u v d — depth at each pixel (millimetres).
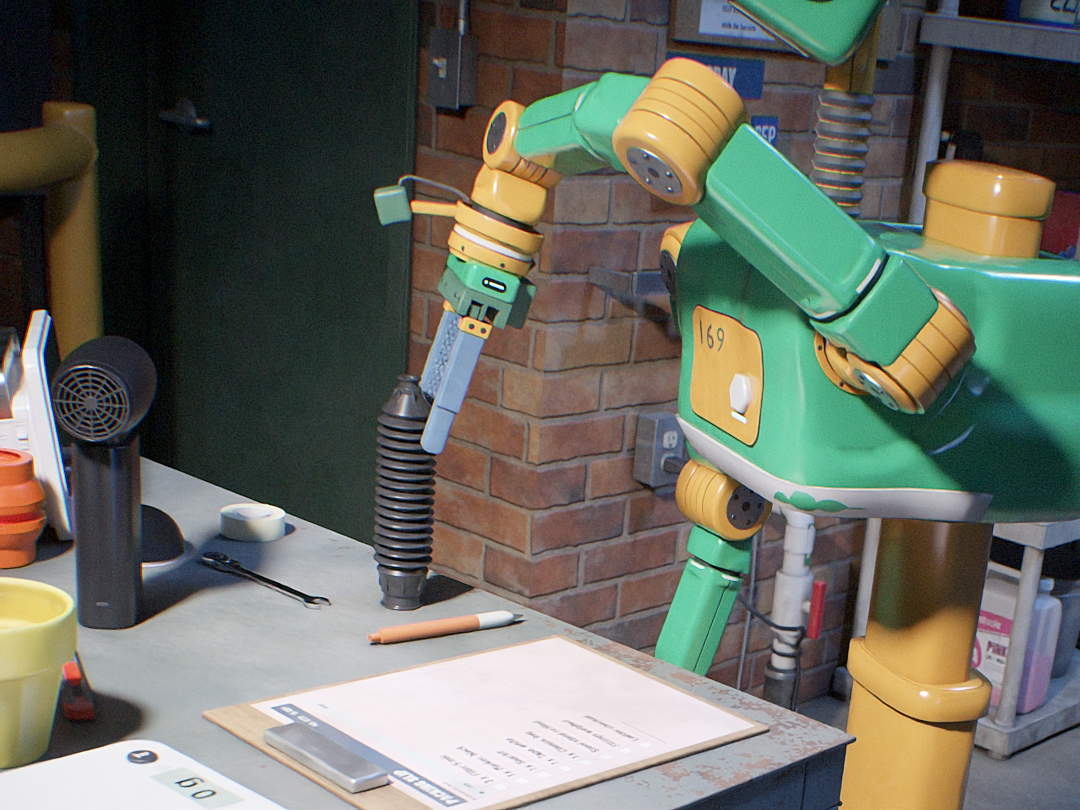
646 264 2993
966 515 1419
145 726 1187
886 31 3276
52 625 1076
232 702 1241
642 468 3115
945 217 1467
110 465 1295
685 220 3035
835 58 1314
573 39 2710
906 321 1243
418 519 1428
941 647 1555
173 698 1236
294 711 1228
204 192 3554
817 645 3776
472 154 2870
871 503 1387
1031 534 3465
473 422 3010
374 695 1271
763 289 1354
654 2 2818
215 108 3474
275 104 3364
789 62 3116
